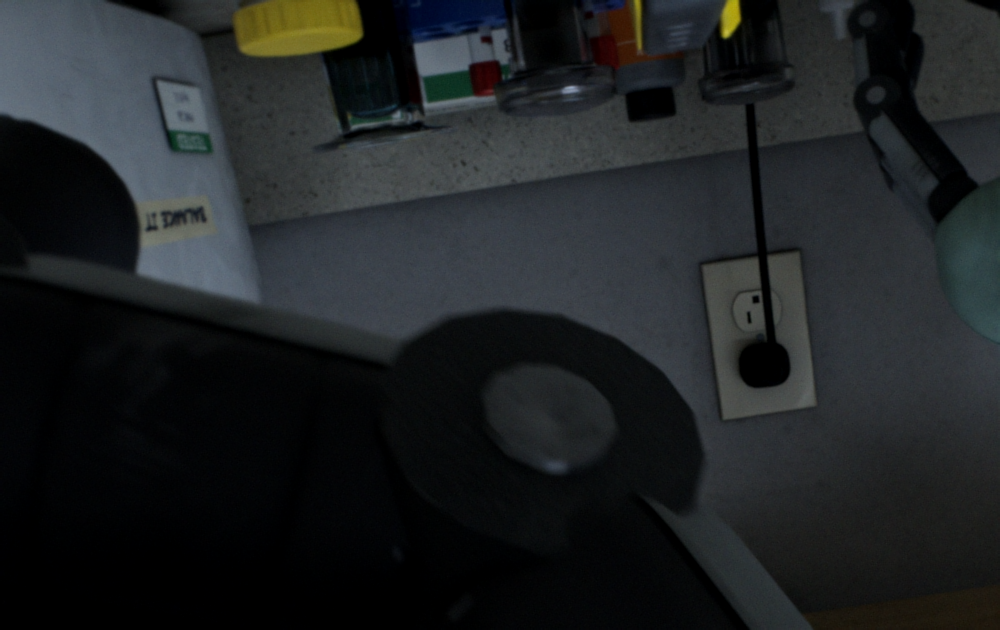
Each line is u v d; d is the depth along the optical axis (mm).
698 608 50
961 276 381
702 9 157
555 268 764
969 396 796
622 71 642
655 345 780
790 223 760
